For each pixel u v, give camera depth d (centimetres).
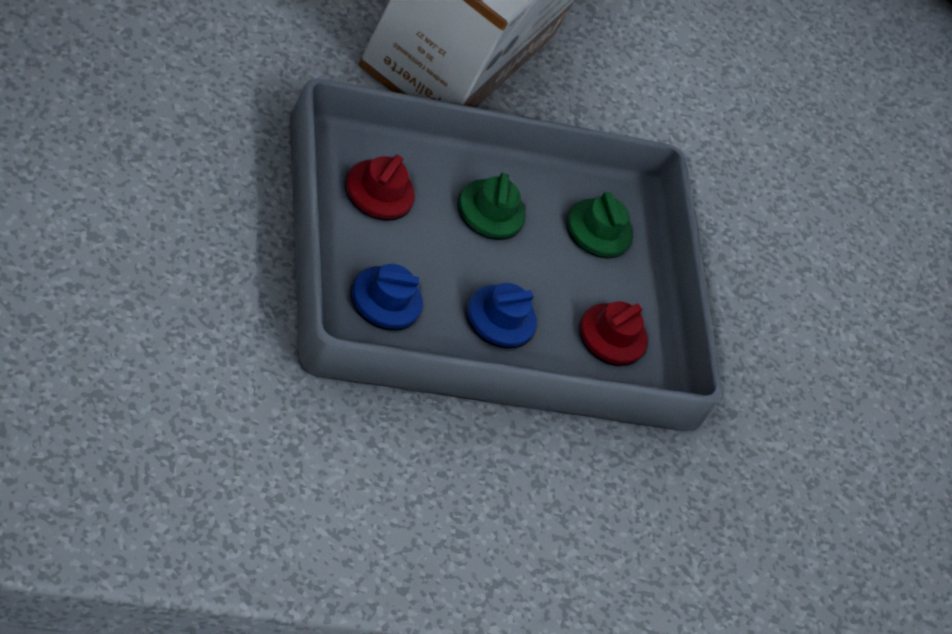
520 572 79.2
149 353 79.0
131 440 76.9
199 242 82.2
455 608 77.5
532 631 78.0
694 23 97.0
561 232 87.8
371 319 82.1
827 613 82.6
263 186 84.6
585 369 84.5
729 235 91.0
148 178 83.0
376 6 91.4
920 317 92.0
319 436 79.4
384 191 84.6
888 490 86.6
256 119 86.2
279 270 82.7
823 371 88.8
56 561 73.5
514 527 80.1
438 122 87.5
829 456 86.6
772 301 89.9
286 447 78.8
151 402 77.9
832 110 96.9
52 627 74.6
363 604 76.4
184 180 83.5
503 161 88.7
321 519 77.7
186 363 79.3
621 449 83.5
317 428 79.6
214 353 79.9
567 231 87.9
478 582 78.4
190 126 85.0
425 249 85.1
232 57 87.5
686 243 87.8
